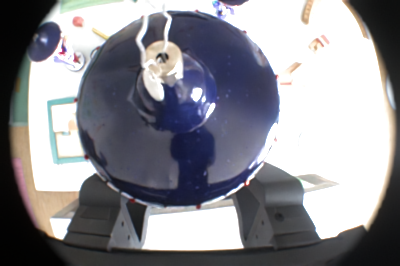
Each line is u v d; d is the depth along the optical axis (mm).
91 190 66
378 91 537
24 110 575
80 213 63
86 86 69
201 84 56
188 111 56
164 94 51
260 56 75
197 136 66
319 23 497
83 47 413
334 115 507
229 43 73
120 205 67
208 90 59
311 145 500
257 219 77
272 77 73
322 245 55
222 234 464
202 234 457
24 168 905
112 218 63
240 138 67
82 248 53
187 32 73
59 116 399
